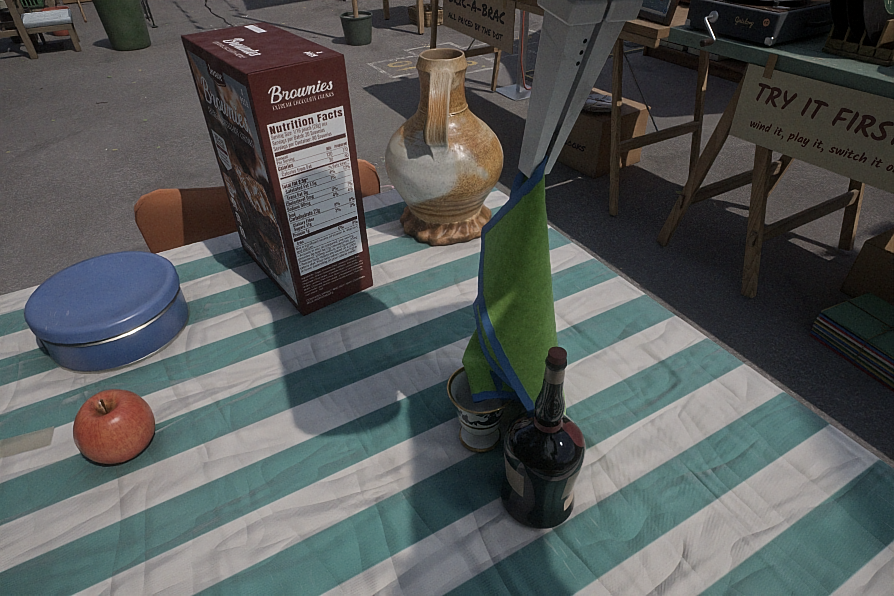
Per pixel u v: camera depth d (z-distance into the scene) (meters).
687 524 0.451
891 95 1.266
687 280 1.949
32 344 0.640
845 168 1.394
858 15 1.370
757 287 1.909
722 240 2.147
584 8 0.281
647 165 2.686
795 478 0.483
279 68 0.512
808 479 0.482
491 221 0.424
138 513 0.469
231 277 0.738
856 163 1.369
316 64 0.531
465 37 4.732
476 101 3.456
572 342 0.625
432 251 0.777
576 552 0.435
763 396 0.556
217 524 0.460
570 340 0.627
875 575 0.416
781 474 0.486
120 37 4.526
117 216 2.395
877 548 0.433
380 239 0.805
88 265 0.661
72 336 0.566
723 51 1.582
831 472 0.487
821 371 1.593
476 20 2.605
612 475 0.489
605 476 0.488
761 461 0.497
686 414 0.540
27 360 0.620
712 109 3.263
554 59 0.308
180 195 0.837
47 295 0.616
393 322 0.658
